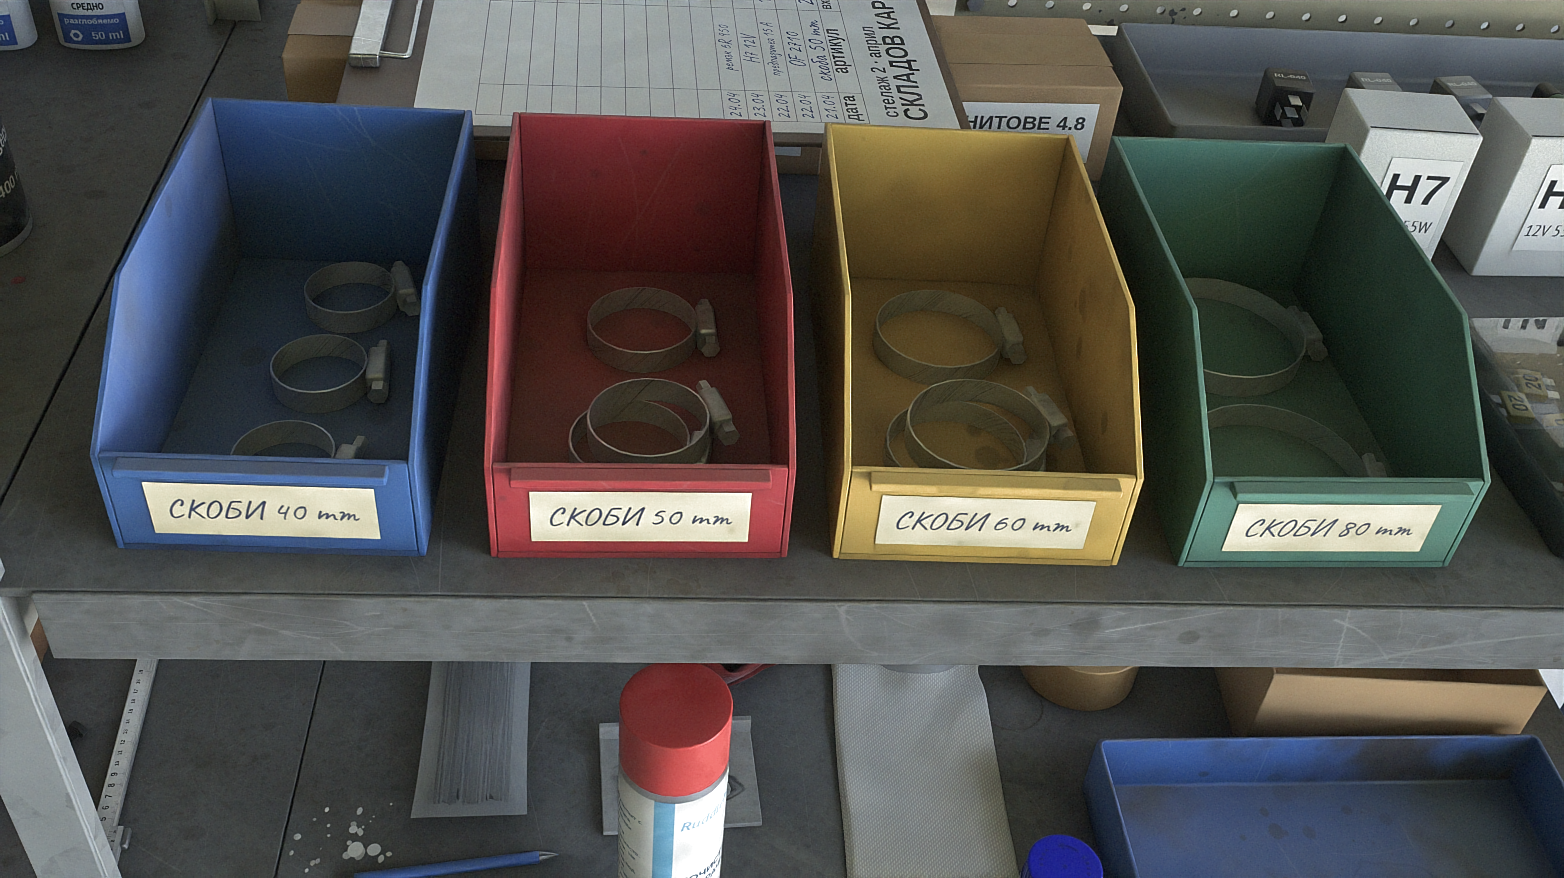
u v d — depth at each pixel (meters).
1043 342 0.737
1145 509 0.656
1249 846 1.156
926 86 0.801
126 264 0.585
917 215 0.743
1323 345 0.737
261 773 1.143
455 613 0.590
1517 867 1.160
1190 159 0.730
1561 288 0.816
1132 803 1.178
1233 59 0.966
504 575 0.597
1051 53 0.849
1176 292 0.633
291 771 1.146
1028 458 0.652
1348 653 0.637
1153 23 0.999
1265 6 0.995
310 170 0.708
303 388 0.669
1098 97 0.827
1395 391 0.682
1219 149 0.728
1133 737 1.233
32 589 0.574
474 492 0.632
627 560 0.609
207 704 1.187
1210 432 0.694
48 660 1.208
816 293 0.722
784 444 0.602
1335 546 0.628
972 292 0.765
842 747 1.198
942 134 0.714
